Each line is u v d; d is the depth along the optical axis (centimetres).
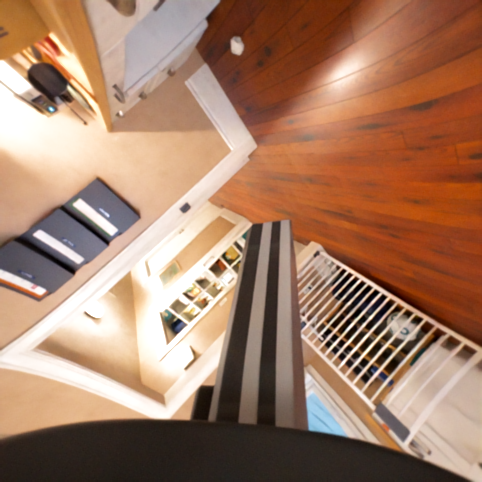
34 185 154.0
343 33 92.5
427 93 86.9
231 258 500.0
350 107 109.5
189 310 527.4
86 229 163.9
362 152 122.8
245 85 154.5
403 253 160.4
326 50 100.3
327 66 104.2
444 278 150.7
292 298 6.3
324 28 96.1
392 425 169.6
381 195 135.2
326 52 100.8
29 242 160.1
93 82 57.0
